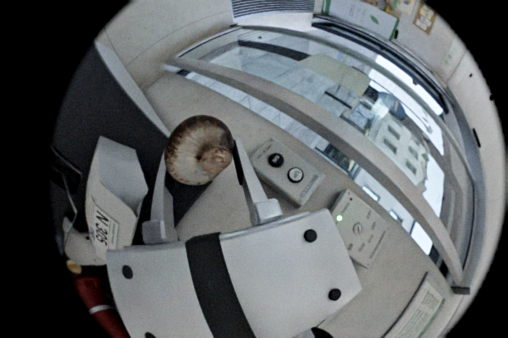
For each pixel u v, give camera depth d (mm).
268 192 309
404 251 250
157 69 512
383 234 241
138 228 201
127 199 96
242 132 359
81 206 60
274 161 270
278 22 863
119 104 85
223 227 284
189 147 65
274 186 272
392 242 263
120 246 77
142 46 286
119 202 74
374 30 782
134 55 286
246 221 289
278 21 850
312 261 52
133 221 80
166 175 70
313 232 58
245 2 480
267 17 742
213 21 509
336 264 54
